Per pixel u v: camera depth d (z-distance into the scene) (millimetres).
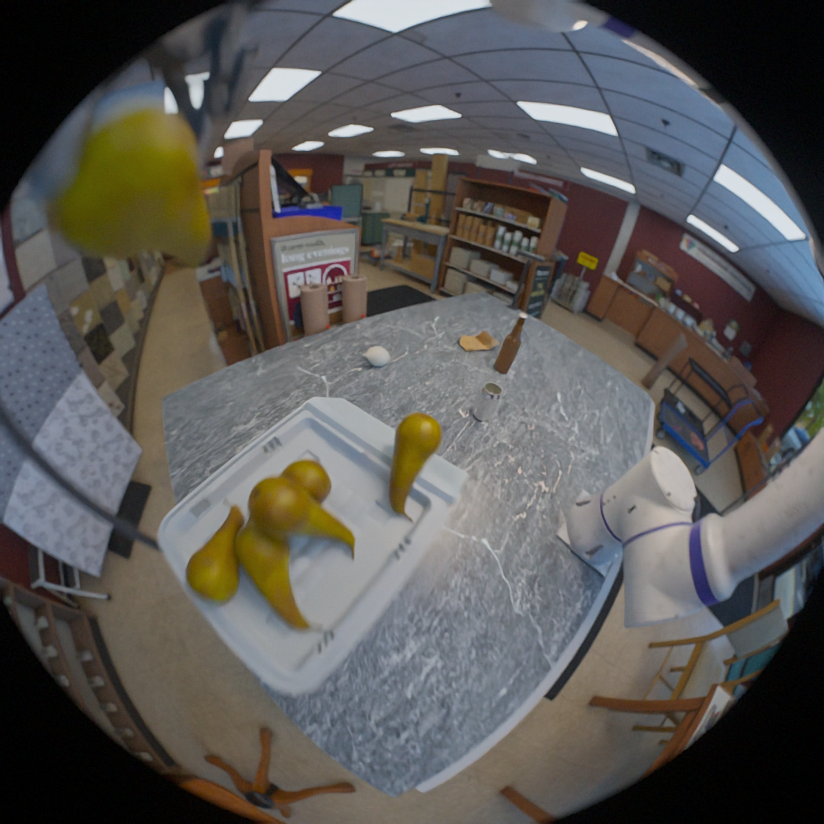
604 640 736
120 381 1414
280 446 357
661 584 210
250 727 359
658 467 332
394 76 1269
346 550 271
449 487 322
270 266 878
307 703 232
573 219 3384
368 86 1523
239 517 254
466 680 294
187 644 569
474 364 984
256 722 393
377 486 337
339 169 6909
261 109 1738
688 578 169
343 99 1893
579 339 3155
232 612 185
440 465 380
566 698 534
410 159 6968
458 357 1005
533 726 448
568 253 3827
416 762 150
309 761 288
